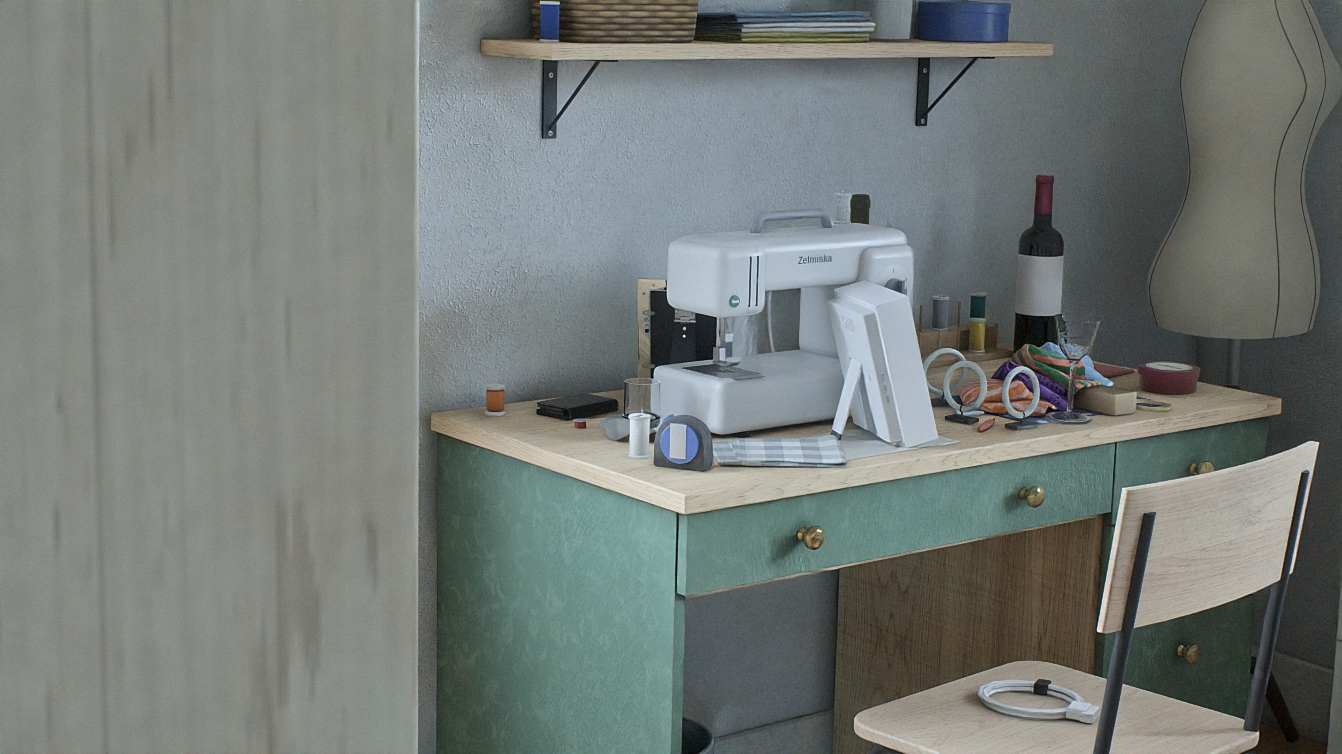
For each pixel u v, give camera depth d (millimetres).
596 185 3276
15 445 132
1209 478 2488
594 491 2853
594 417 3130
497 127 3151
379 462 148
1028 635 3351
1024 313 3646
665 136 3341
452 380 3172
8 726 135
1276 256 3633
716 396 2985
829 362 3148
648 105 3312
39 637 135
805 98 3503
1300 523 2707
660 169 3346
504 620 3055
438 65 3074
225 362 140
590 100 3244
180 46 135
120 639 139
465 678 3153
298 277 142
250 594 144
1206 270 3631
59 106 130
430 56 3063
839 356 3074
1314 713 4065
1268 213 3642
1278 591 2701
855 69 3560
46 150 130
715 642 3570
